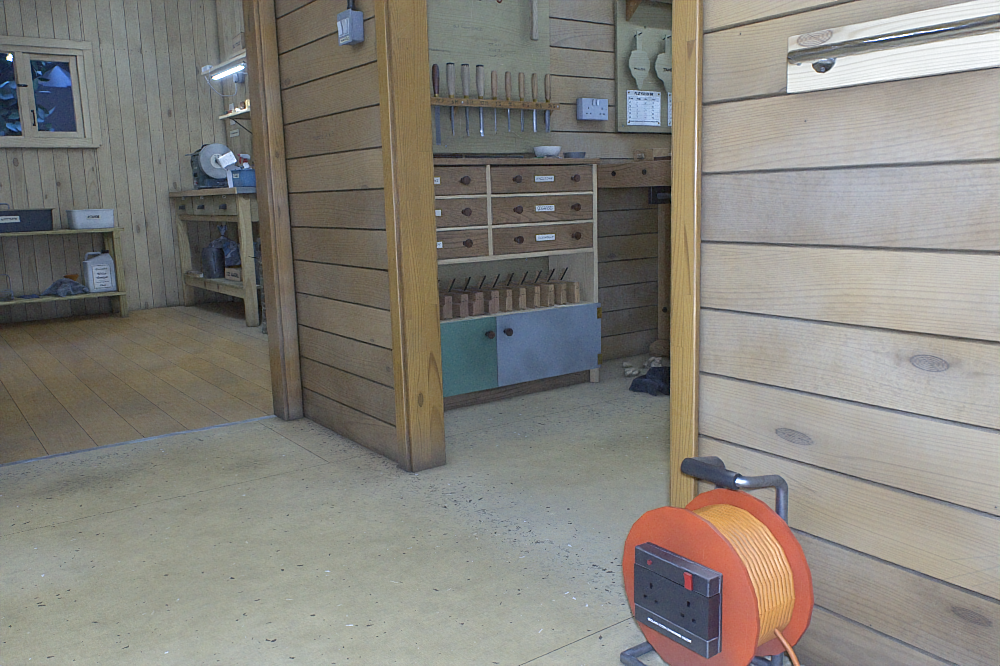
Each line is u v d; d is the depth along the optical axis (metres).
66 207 5.905
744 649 1.199
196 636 1.527
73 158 5.893
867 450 1.232
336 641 1.495
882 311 1.187
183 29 6.209
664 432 2.714
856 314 1.220
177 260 6.384
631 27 3.695
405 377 2.356
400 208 2.267
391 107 2.230
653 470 2.351
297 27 2.671
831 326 1.255
